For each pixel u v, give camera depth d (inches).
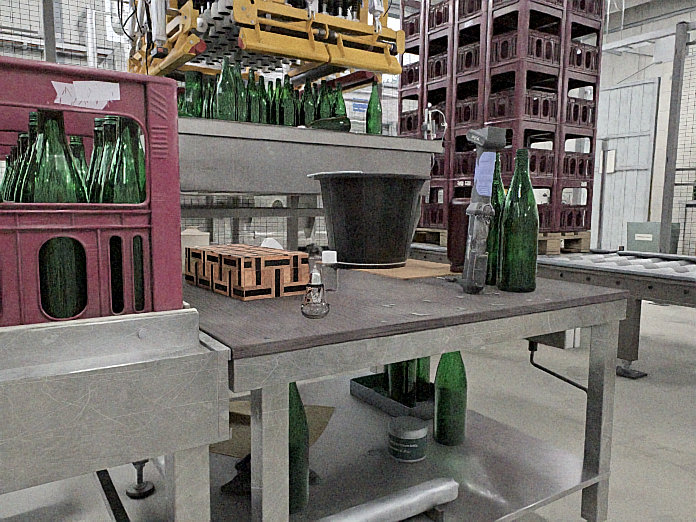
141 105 29.28
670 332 144.85
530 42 132.74
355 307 40.52
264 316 37.07
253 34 97.23
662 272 103.53
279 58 138.57
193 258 50.11
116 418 26.55
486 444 57.03
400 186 60.24
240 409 65.61
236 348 29.48
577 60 145.57
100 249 28.72
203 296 44.48
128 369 26.62
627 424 84.25
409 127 169.66
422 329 36.62
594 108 149.13
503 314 40.84
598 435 50.81
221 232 296.31
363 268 61.86
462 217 58.23
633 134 293.04
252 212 99.59
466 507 45.28
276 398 31.69
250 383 30.31
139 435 27.22
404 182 60.43
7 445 24.18
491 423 62.44
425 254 155.48
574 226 149.34
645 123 288.18
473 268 45.95
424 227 164.52
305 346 31.81
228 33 120.93
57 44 306.46
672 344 132.52
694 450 75.77
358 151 101.86
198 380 28.58
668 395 97.25
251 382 30.33
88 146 48.79
